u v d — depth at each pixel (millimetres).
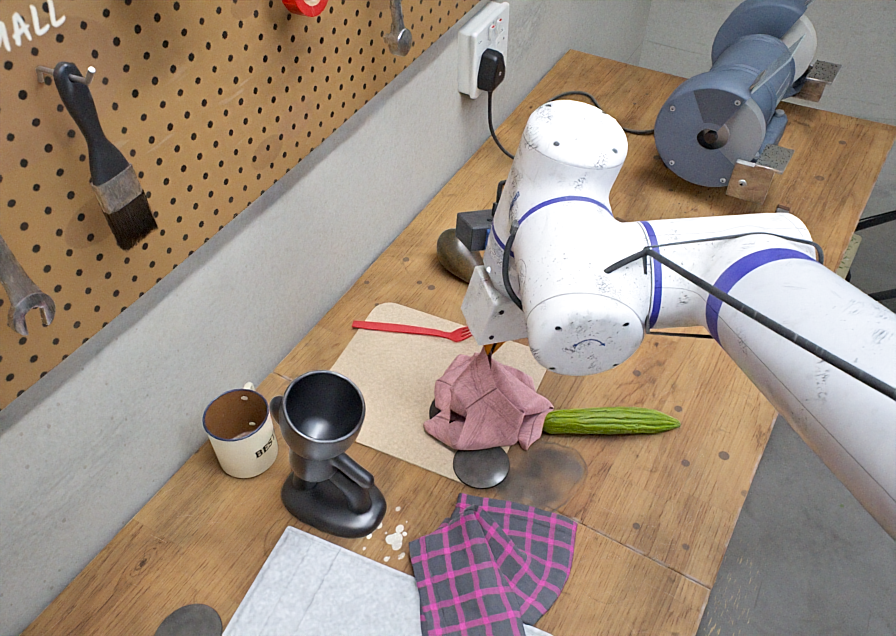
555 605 968
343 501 1040
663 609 965
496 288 920
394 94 1263
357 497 1004
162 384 1029
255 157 980
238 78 908
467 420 1071
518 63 1643
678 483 1076
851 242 2267
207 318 1058
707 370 1203
